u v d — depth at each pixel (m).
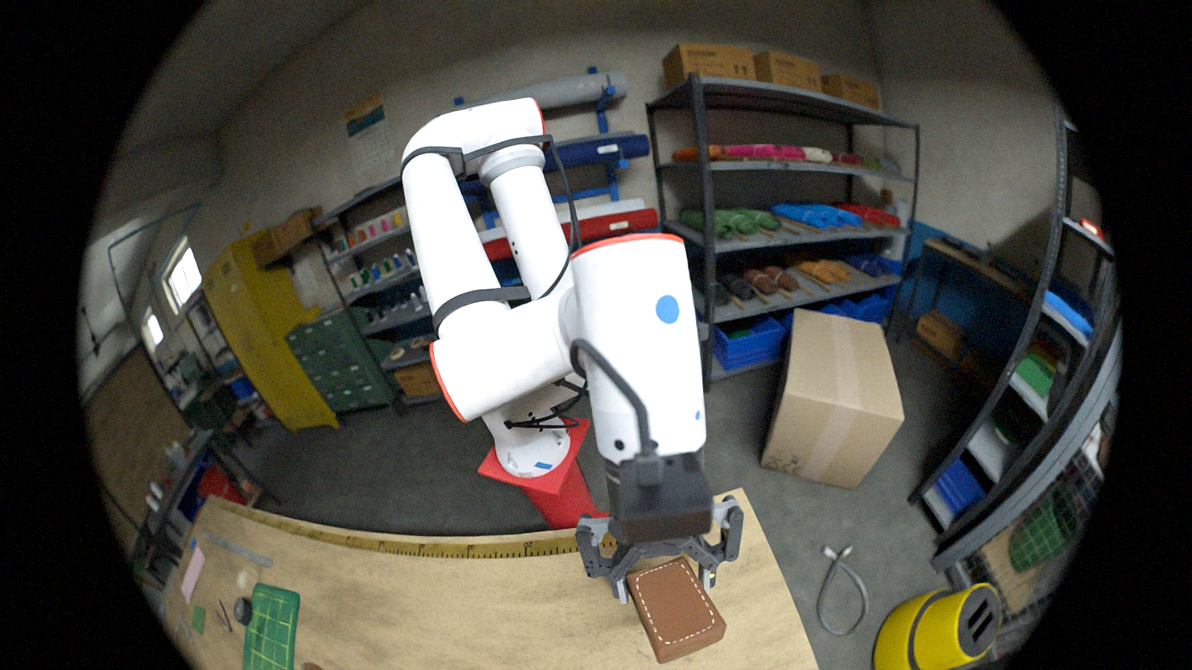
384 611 0.271
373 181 1.442
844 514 0.905
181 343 1.449
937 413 1.066
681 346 0.172
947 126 0.823
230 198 1.070
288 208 1.339
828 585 0.690
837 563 0.722
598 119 1.440
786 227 1.366
